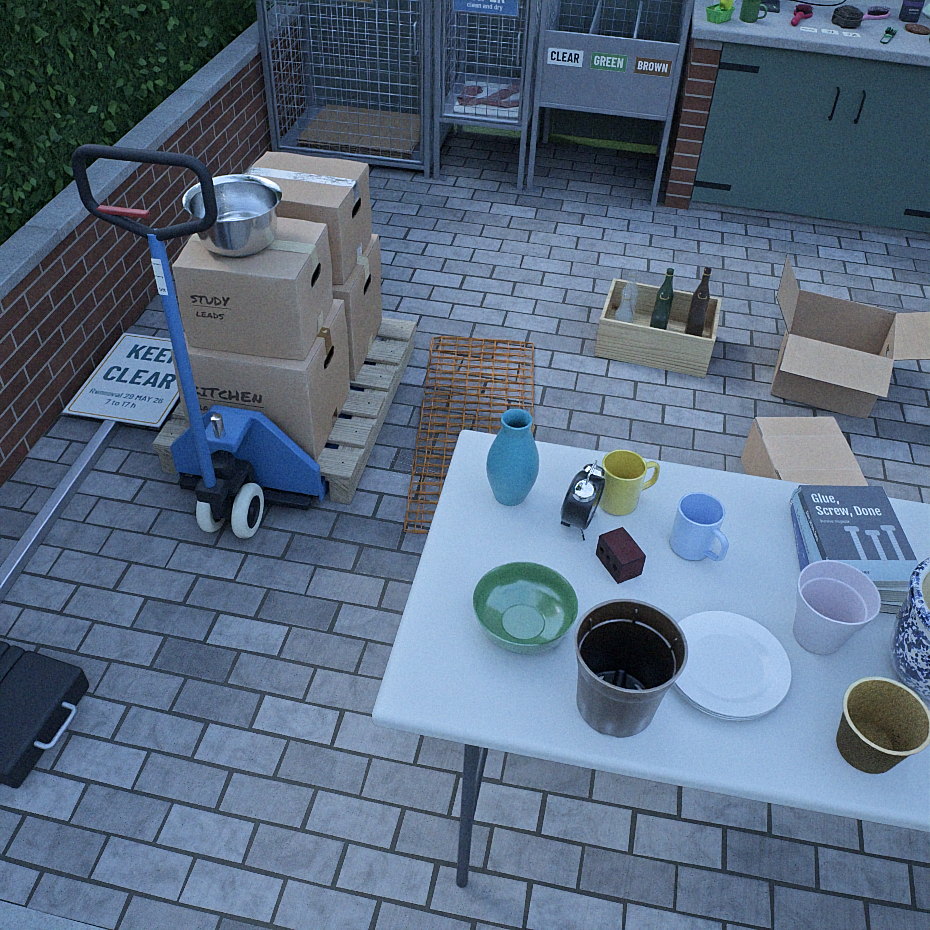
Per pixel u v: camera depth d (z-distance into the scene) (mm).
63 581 2467
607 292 3573
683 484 1749
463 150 4461
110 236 3084
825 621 1384
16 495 2694
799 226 4012
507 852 1964
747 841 1993
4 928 1808
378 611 2426
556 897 1897
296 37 4421
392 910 1869
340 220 2575
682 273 3694
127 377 3040
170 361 3108
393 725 1376
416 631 1485
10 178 2752
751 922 1865
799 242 3912
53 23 2819
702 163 3922
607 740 1351
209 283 2314
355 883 1906
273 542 2591
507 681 1421
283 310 2334
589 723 1360
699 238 3903
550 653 1461
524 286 3588
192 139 3548
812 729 1371
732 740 1355
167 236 1871
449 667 1436
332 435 2745
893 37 3540
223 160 3857
